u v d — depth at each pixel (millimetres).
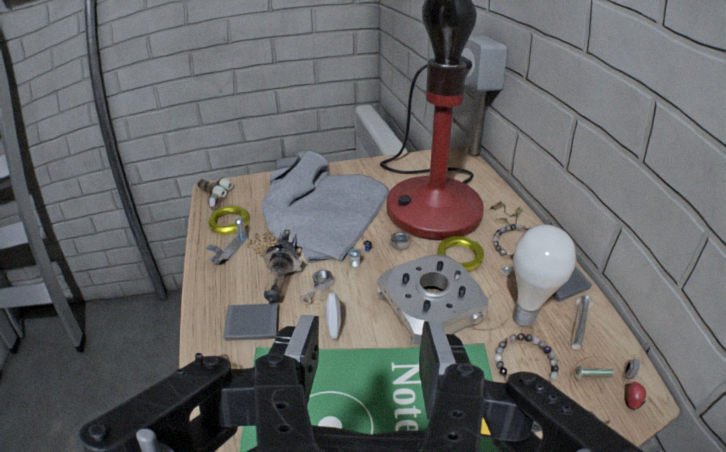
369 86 1211
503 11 537
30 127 944
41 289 1060
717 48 214
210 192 602
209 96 1103
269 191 599
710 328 263
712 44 217
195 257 495
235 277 468
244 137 1203
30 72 845
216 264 485
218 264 485
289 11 1026
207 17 973
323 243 500
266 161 1267
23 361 1080
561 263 336
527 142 559
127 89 1014
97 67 913
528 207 572
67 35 840
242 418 115
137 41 946
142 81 1017
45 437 866
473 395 107
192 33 986
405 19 910
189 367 112
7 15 725
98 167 1113
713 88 229
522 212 563
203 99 1103
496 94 613
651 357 353
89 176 1118
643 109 334
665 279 334
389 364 363
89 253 1267
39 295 1056
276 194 562
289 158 1275
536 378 114
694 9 223
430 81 451
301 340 139
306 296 431
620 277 408
